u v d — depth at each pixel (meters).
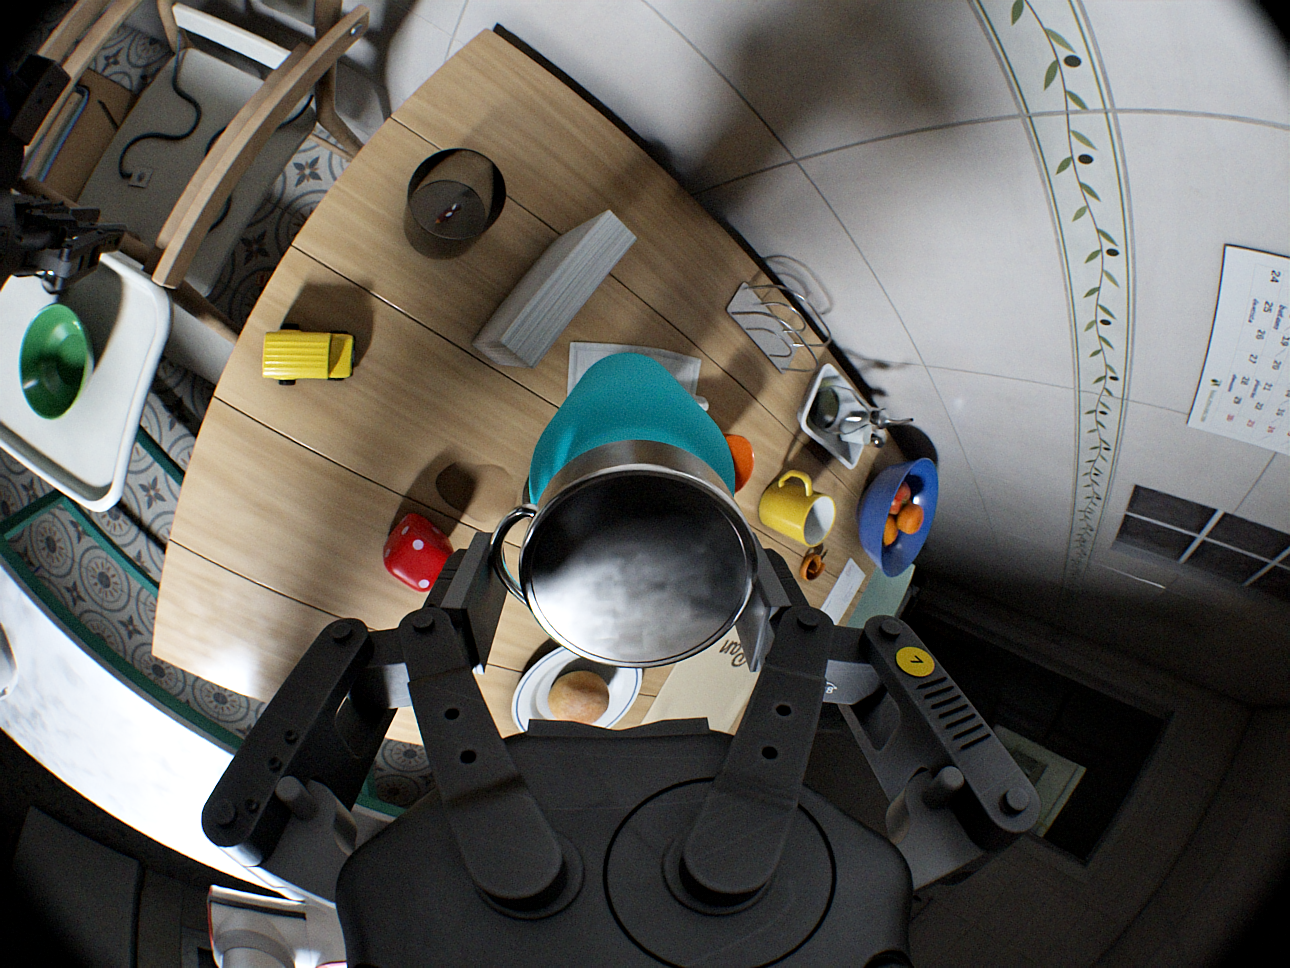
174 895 0.556
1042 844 1.138
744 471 0.564
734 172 0.478
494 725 0.061
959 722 0.062
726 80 0.345
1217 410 0.243
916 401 0.758
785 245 0.568
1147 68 0.091
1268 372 0.150
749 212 0.540
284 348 0.298
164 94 0.233
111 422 0.229
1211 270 0.160
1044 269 0.326
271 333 0.291
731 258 0.577
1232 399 0.214
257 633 0.355
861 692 0.089
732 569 0.104
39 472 0.166
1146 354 0.295
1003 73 0.185
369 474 0.403
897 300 0.539
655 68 0.363
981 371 0.553
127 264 0.202
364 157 0.321
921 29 0.194
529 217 0.429
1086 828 1.662
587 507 0.096
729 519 0.099
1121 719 1.923
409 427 0.417
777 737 0.060
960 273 0.419
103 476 0.229
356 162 0.319
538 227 0.437
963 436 0.759
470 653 0.098
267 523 0.350
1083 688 1.676
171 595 0.291
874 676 0.087
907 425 0.871
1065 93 0.161
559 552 0.099
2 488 0.339
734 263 0.582
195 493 0.300
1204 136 0.089
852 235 0.475
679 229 0.526
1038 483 0.711
